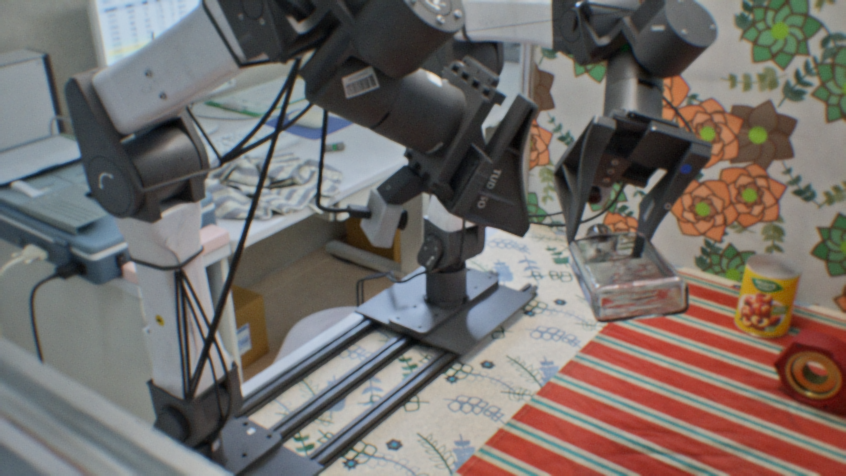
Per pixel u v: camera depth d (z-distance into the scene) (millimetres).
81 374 1917
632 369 1176
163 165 747
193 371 832
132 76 693
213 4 602
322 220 3271
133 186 722
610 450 1029
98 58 2068
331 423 1078
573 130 1463
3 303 2027
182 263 784
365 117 597
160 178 745
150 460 200
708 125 1316
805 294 1327
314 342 1247
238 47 606
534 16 910
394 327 1230
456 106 618
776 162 1275
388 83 587
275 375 1136
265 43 582
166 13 2179
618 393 1128
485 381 1155
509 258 1467
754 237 1341
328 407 1098
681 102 1327
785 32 1197
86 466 197
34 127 2088
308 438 1053
